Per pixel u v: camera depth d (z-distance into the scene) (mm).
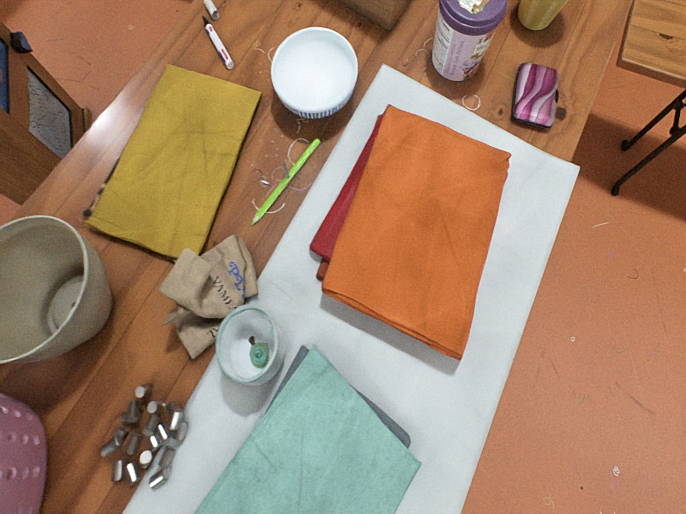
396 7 676
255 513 438
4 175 1235
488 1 570
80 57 1683
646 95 1573
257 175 613
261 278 559
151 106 640
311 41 649
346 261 518
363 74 673
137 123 648
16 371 525
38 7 1771
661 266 1350
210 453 488
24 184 1289
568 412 1208
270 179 611
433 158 565
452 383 510
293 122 644
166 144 614
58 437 499
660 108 1552
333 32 631
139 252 576
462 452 479
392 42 695
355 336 531
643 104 1560
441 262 515
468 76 659
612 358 1257
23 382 521
